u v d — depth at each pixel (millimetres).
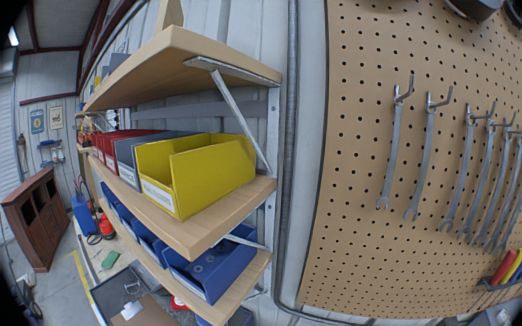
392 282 233
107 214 388
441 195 175
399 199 210
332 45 203
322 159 282
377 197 225
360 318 309
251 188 266
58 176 1585
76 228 685
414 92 170
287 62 244
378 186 222
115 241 743
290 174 288
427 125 160
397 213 214
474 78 110
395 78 178
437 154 171
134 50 478
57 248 963
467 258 149
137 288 466
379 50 177
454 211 151
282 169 311
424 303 200
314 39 232
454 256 166
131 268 549
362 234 246
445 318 176
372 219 235
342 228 260
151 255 280
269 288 400
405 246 214
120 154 249
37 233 616
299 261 344
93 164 335
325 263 289
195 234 152
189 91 330
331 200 259
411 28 143
